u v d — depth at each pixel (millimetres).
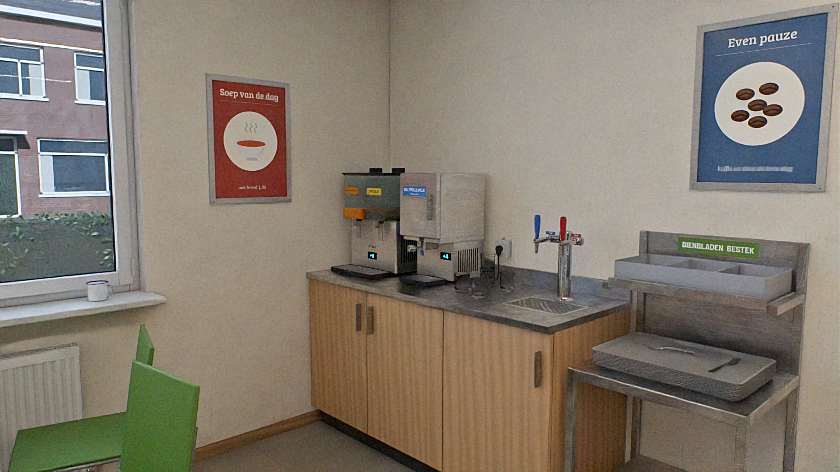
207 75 2895
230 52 2982
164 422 1856
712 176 2342
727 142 2294
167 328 2871
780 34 2140
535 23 2899
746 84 2232
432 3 3391
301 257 3361
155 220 2794
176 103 2819
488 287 2938
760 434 2287
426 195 2935
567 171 2825
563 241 2485
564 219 2472
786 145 2150
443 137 3399
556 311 2442
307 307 3414
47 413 2462
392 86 3685
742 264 2254
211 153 2939
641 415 2637
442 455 2689
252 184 3109
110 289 2750
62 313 2404
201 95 2898
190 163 2887
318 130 3373
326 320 3284
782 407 2226
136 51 2680
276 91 3163
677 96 2429
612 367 2176
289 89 3209
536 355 2229
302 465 2986
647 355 2201
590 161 2734
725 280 2031
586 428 2442
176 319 2898
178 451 1795
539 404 2273
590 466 2489
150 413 1910
